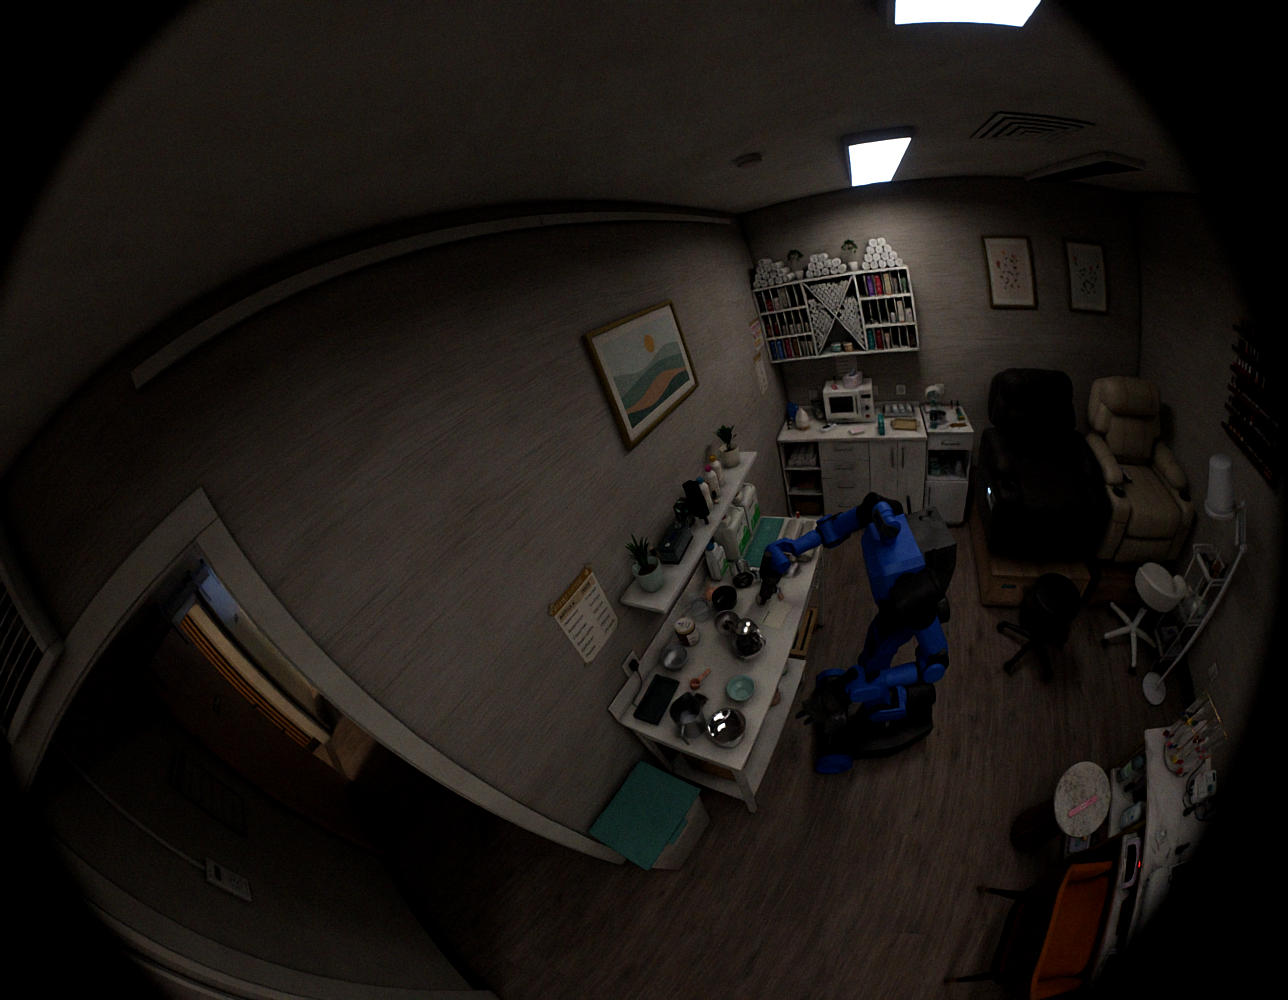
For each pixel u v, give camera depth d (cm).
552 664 113.1
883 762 140.6
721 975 78.7
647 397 146.1
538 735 108.0
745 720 113.7
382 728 68.6
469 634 90.5
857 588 243.9
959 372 210.1
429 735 79.2
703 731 121.8
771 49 32.9
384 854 160.2
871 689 92.8
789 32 26.6
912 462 228.9
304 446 58.4
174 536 35.8
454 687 86.2
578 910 126.3
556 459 112.9
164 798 39.0
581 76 37.7
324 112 20.3
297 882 72.5
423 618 80.6
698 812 134.6
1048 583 117.3
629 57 34.4
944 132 61.1
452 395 85.1
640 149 79.4
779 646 140.8
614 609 136.3
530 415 104.5
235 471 46.9
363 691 66.3
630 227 136.4
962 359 203.1
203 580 230.4
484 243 86.4
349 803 187.0
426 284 75.7
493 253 89.2
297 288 50.3
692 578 179.6
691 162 100.1
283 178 26.8
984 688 137.0
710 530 152.4
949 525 243.9
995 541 157.3
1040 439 142.9
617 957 98.5
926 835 96.3
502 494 98.4
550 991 82.6
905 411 248.2
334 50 11.5
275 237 38.8
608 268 127.0
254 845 69.4
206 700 115.9
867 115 60.5
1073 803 38.5
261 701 234.0
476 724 90.6
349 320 62.6
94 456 20.0
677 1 20.4
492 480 95.8
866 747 141.1
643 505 148.1
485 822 186.0
